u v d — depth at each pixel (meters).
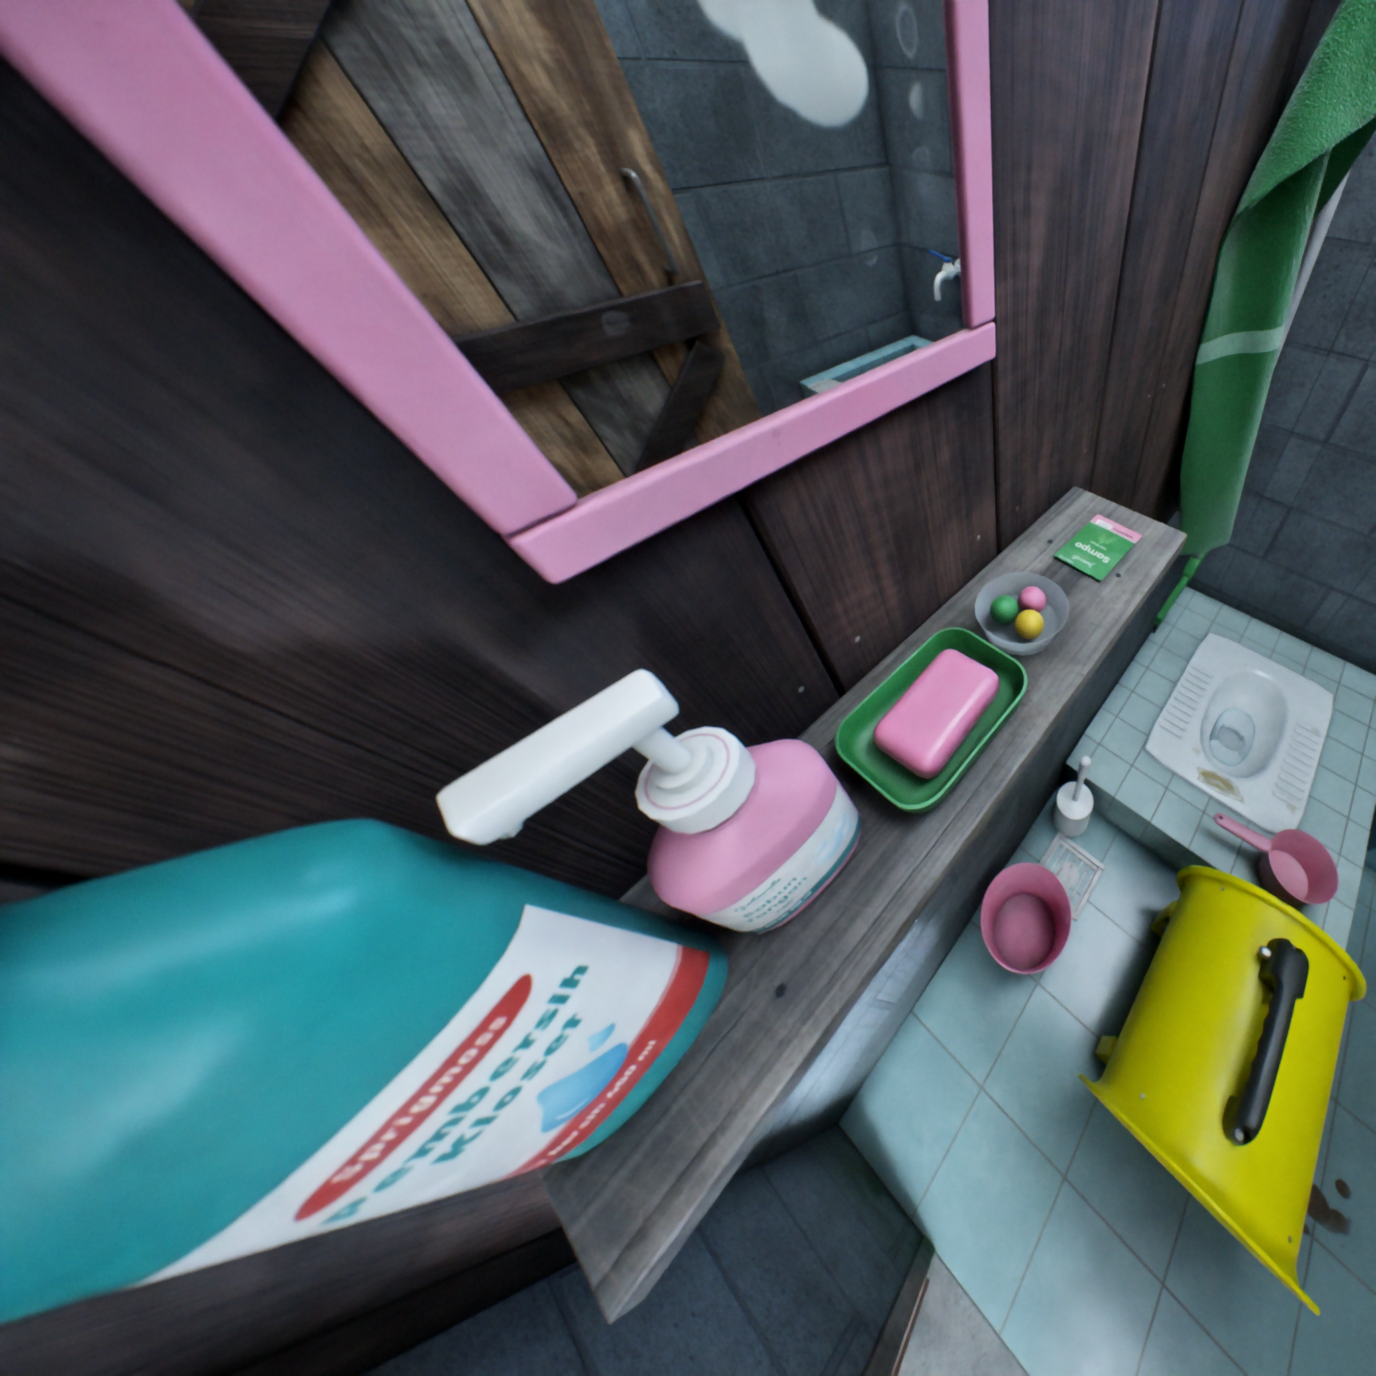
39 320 0.088
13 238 0.084
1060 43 0.249
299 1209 0.106
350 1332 0.238
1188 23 0.330
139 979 0.080
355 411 0.121
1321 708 1.390
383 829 0.113
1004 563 0.428
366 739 0.149
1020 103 0.245
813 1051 0.218
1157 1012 0.820
